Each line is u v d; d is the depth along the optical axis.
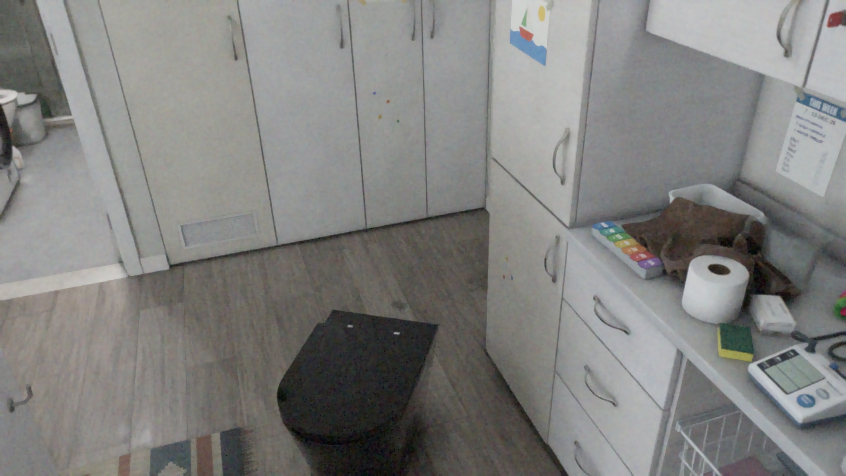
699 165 1.733
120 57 2.731
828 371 1.132
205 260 3.306
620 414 1.619
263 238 3.341
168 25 2.729
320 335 2.030
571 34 1.513
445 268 3.176
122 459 2.216
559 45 1.574
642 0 1.446
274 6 2.822
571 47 1.523
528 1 1.679
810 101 1.536
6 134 3.928
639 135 1.623
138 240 3.139
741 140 1.737
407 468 2.154
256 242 3.340
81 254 3.393
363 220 3.474
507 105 1.922
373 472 1.839
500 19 1.860
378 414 1.738
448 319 2.831
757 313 1.328
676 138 1.665
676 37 1.384
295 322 2.845
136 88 2.809
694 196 1.708
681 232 1.585
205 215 3.184
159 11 2.693
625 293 1.472
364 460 1.769
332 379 1.859
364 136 3.244
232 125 3.014
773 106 1.643
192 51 2.807
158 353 2.694
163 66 2.800
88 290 3.106
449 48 3.160
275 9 2.829
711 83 1.615
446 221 3.578
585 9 1.438
